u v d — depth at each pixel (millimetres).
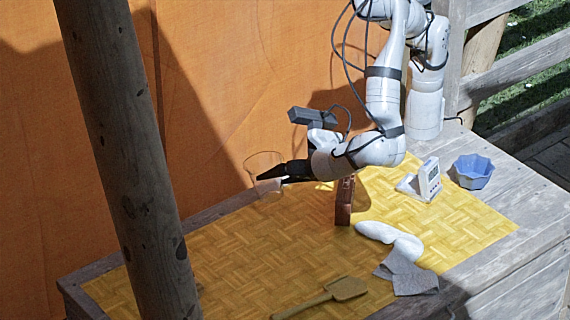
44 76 2489
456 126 3050
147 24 2602
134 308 2499
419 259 2627
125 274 2586
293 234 2698
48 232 2698
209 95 2826
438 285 2537
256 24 2821
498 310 2730
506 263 2617
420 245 2658
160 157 1594
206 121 2860
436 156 2944
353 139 2449
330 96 3112
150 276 1627
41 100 2513
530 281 2765
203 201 2984
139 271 1628
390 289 2548
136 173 1571
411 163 2918
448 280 2573
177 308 1649
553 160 3884
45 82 2497
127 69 1530
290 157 3124
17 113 2488
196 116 2830
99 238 2809
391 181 2859
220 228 2716
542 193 2822
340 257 2634
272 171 2604
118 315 2481
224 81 2838
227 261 2623
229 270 2598
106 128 1547
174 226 1626
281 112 3020
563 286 2891
